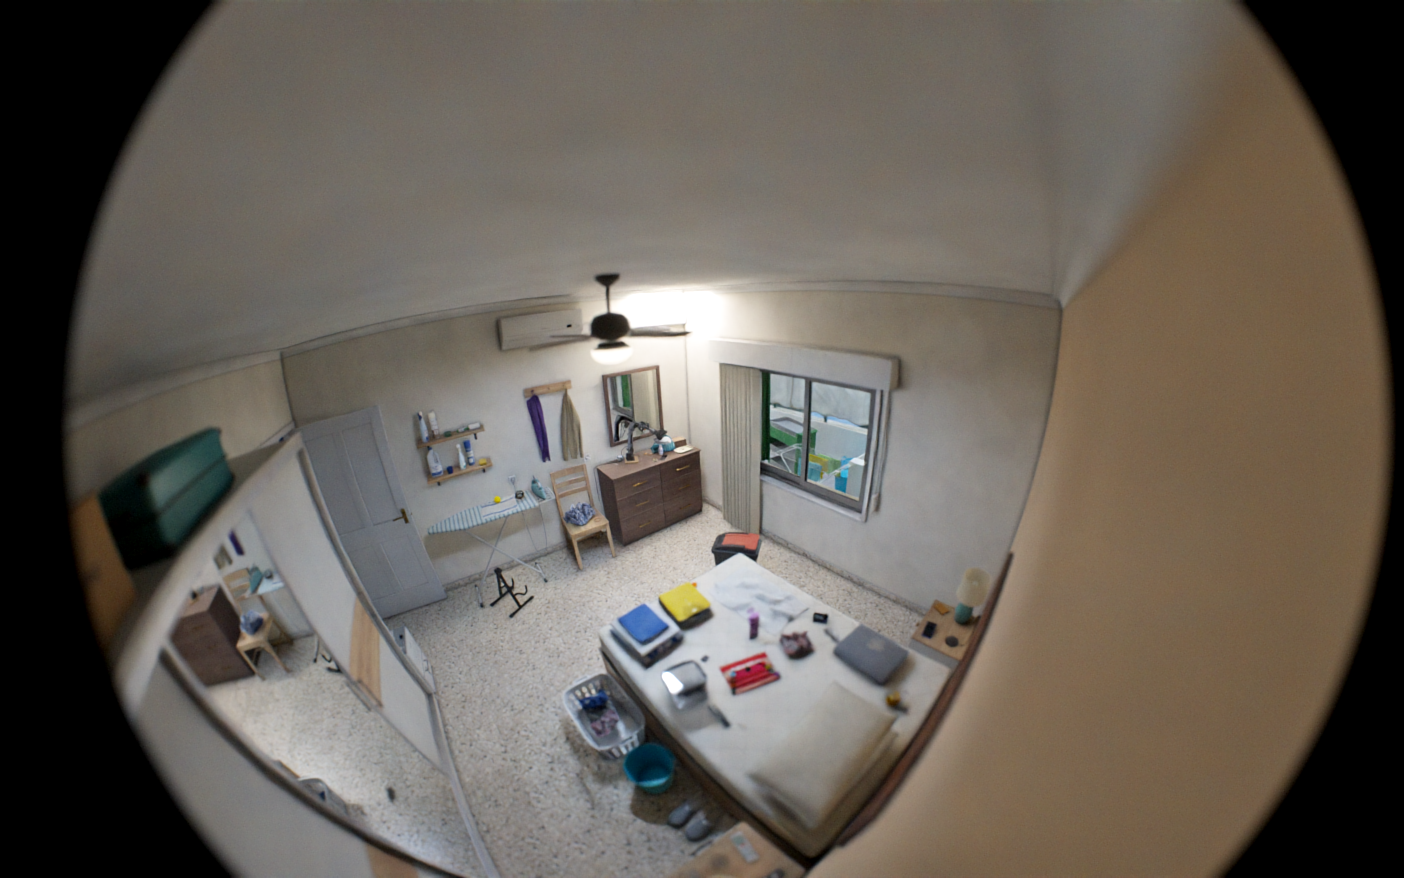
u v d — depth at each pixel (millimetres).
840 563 3420
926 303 2292
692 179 467
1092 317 433
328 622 934
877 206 574
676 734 1540
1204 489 61
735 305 3684
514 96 188
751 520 4065
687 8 126
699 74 204
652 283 2849
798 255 1337
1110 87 80
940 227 659
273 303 447
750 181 482
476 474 3088
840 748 1173
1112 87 78
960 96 186
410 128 172
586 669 2389
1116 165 145
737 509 4213
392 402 2405
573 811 1301
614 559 3747
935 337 2309
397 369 2386
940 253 990
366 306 1100
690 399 4641
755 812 1136
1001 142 240
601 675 2120
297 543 903
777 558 3757
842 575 3414
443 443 2811
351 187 213
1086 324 509
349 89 89
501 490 3296
